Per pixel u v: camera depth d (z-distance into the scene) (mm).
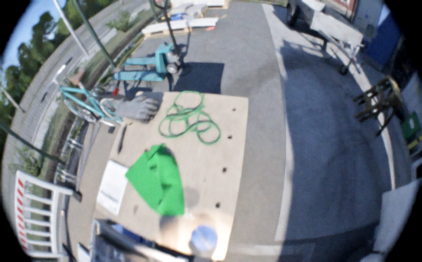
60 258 698
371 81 1539
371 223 616
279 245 889
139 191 496
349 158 1094
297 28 2440
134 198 486
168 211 454
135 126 638
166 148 568
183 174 513
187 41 2382
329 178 1066
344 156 1121
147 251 378
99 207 472
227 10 3129
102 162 1464
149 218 446
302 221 948
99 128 1711
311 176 1121
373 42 1214
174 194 481
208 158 530
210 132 576
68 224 1067
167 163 513
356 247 556
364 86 1501
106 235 409
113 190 500
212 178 495
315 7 2186
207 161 525
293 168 1192
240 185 1203
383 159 907
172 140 581
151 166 527
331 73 1685
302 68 1766
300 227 926
